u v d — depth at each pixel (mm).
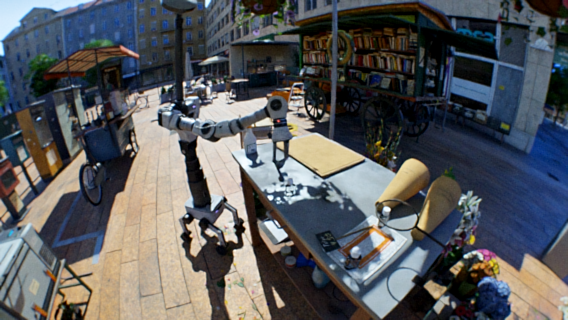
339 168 1050
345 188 920
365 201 828
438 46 2610
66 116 3016
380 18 2021
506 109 3916
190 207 1516
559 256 624
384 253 571
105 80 3051
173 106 1065
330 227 706
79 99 3728
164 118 983
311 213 778
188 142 1286
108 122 2354
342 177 1005
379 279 492
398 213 742
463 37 1692
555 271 623
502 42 3258
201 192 1475
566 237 592
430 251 546
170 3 807
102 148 2435
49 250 658
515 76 3268
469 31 4054
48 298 467
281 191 912
